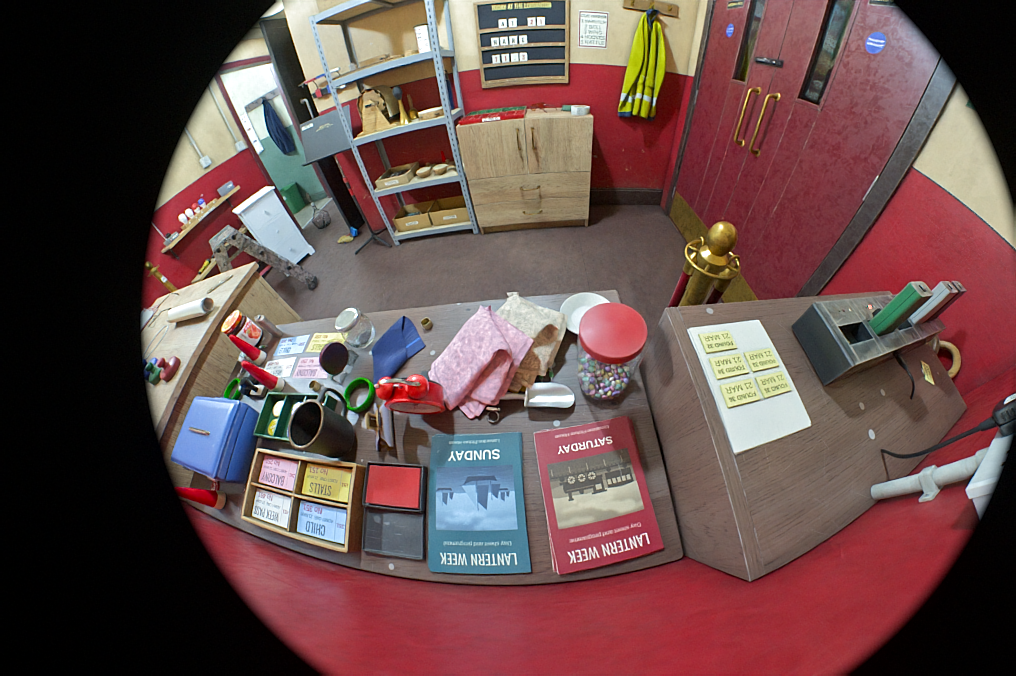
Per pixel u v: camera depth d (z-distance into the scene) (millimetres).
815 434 238
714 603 140
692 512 279
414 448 359
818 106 647
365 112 1119
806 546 164
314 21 551
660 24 1155
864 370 283
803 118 738
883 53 326
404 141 1554
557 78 1414
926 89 265
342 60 942
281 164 2130
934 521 80
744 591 143
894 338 253
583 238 1974
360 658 64
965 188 265
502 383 395
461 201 1998
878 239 576
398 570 240
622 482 343
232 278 436
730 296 1510
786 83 745
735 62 974
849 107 530
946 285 217
